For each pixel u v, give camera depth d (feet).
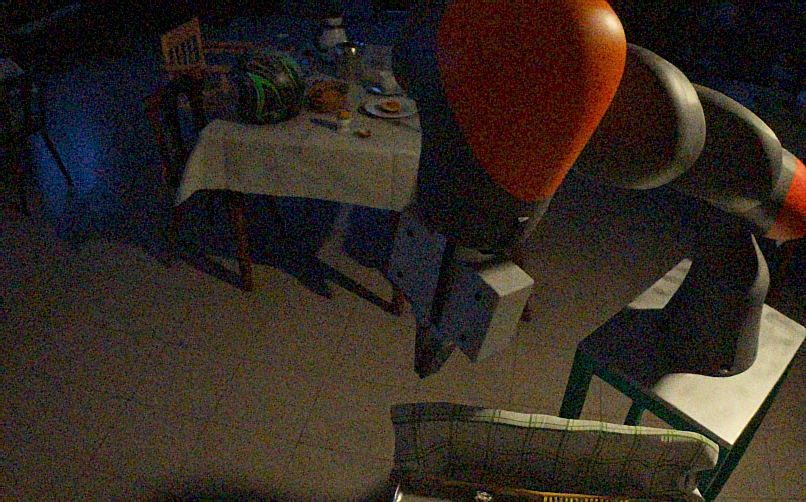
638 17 18.037
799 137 8.041
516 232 1.506
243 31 20.488
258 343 7.971
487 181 1.402
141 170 11.892
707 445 2.747
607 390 7.364
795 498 5.780
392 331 8.229
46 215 10.492
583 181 11.757
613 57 1.252
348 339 8.085
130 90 15.862
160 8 21.547
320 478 6.303
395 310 8.440
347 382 7.465
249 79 7.042
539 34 1.162
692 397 3.581
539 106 1.234
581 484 3.042
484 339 1.670
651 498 2.983
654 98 1.648
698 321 3.712
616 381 3.858
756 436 6.610
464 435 3.015
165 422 6.799
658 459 2.829
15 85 9.398
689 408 3.508
